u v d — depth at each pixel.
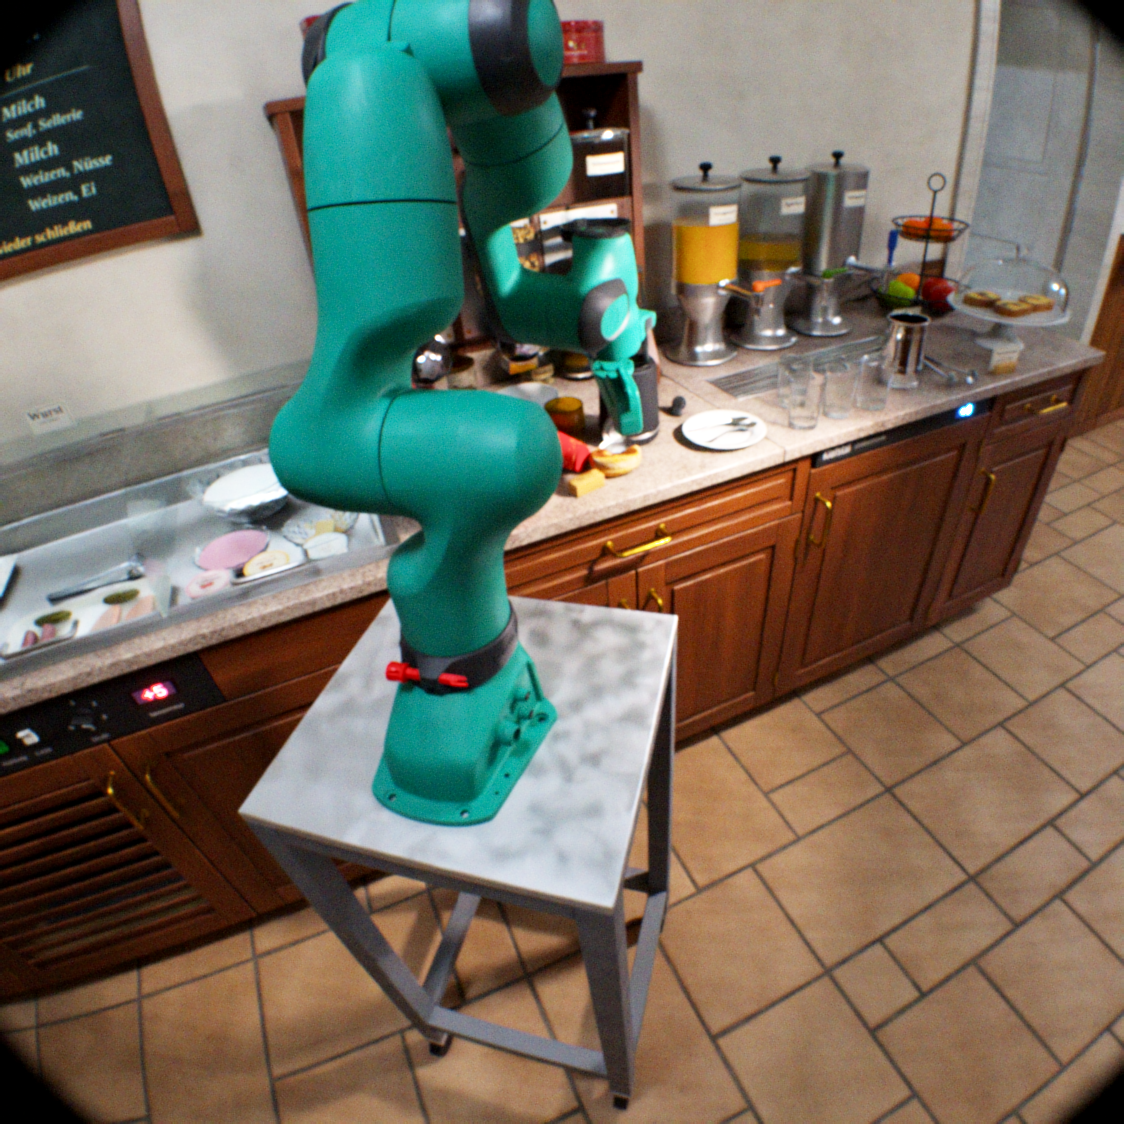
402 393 0.521
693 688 1.561
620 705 0.738
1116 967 1.178
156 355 1.268
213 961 1.371
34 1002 1.267
